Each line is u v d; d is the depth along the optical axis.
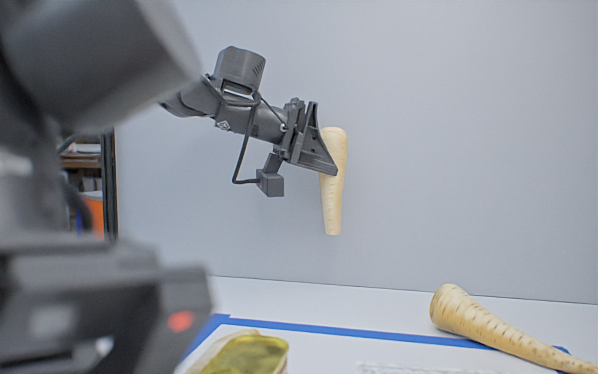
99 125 0.189
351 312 0.719
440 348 0.598
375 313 0.715
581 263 0.756
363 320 0.688
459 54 0.768
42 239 0.134
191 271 0.158
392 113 0.801
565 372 0.538
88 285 0.135
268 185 0.692
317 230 0.850
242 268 0.891
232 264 0.894
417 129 0.794
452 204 0.793
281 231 0.866
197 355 0.576
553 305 0.752
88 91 0.173
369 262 0.834
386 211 0.819
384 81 0.799
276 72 0.840
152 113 0.903
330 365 0.552
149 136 0.909
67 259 0.136
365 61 0.803
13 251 0.130
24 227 0.156
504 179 0.771
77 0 0.166
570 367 0.524
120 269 0.144
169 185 0.909
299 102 0.713
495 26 0.752
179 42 0.191
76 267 0.136
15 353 0.155
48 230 0.164
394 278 0.827
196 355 0.576
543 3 0.733
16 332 0.143
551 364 0.538
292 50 0.830
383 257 0.828
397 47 0.789
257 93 0.719
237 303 0.755
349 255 0.841
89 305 0.146
